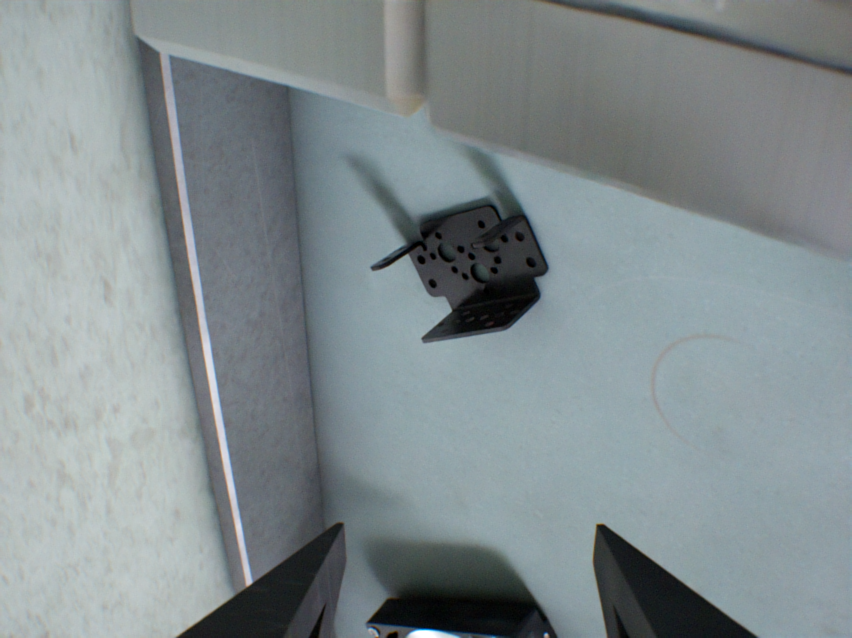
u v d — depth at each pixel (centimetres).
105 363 34.6
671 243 29.7
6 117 27.3
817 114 8.1
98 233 32.2
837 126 8.0
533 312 34.5
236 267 36.8
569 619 42.2
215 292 36.2
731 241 28.4
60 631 36.9
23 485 32.8
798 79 8.1
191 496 41.8
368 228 37.2
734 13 7.6
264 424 42.1
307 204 38.6
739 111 8.5
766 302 28.7
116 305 34.1
